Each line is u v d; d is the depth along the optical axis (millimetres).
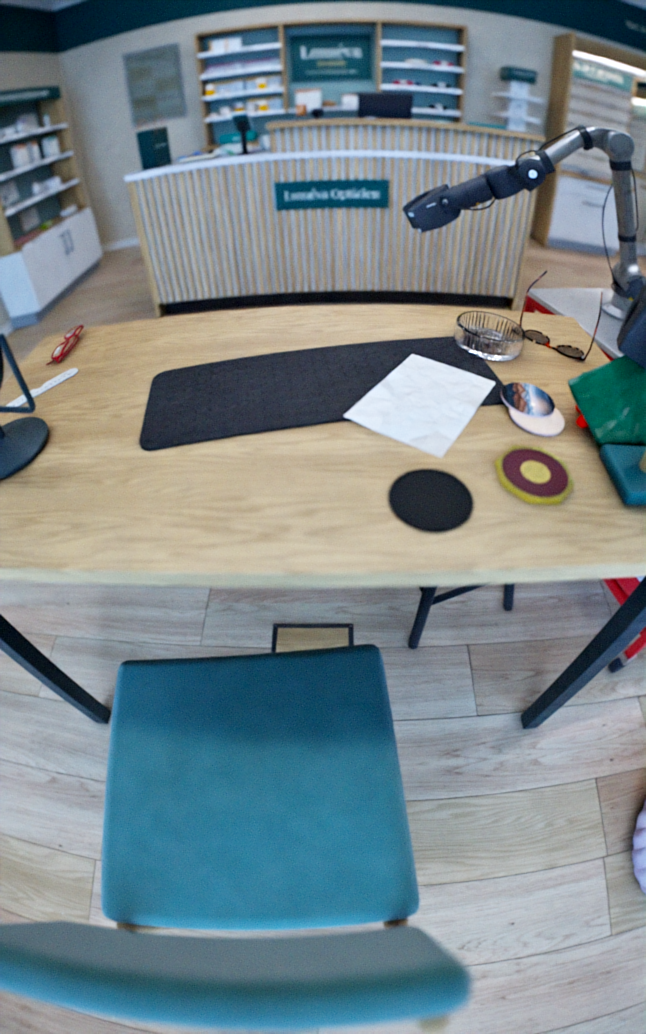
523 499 526
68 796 937
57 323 2787
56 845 850
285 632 1248
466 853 858
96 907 762
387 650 1208
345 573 472
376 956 239
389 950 252
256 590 1342
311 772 589
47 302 2832
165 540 504
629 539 484
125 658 1199
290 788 574
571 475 555
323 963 232
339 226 2210
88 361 799
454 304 2600
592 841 835
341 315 858
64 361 811
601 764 957
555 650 1176
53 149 2563
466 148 1840
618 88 2552
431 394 663
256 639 1239
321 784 578
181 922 449
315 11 2373
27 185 2605
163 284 2441
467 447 591
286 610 1297
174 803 556
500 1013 597
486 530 500
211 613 1294
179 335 836
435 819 917
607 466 550
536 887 785
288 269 2425
